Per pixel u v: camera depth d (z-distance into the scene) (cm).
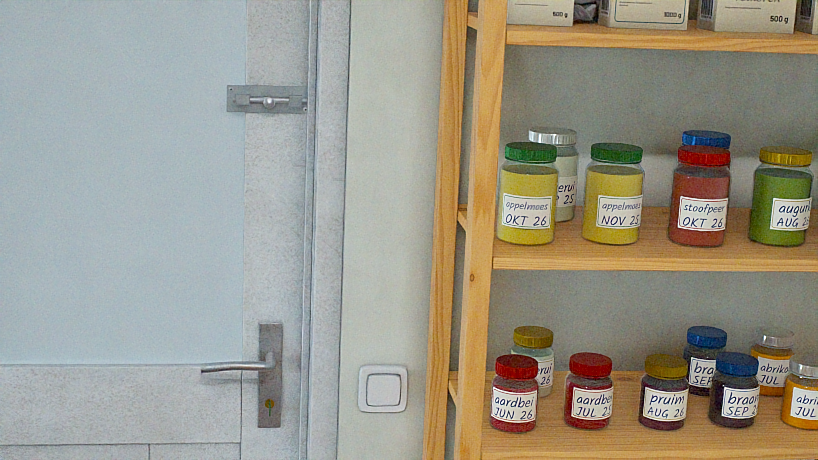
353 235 200.1
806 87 203.7
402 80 195.3
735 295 210.7
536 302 206.6
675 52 199.6
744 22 176.0
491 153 165.7
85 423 215.5
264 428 219.7
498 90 163.8
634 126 201.6
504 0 161.2
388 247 201.3
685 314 210.4
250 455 220.6
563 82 198.5
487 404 193.4
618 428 186.3
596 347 209.8
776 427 189.3
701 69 200.8
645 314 209.5
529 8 172.3
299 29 204.3
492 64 162.9
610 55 198.4
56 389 213.4
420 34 193.9
